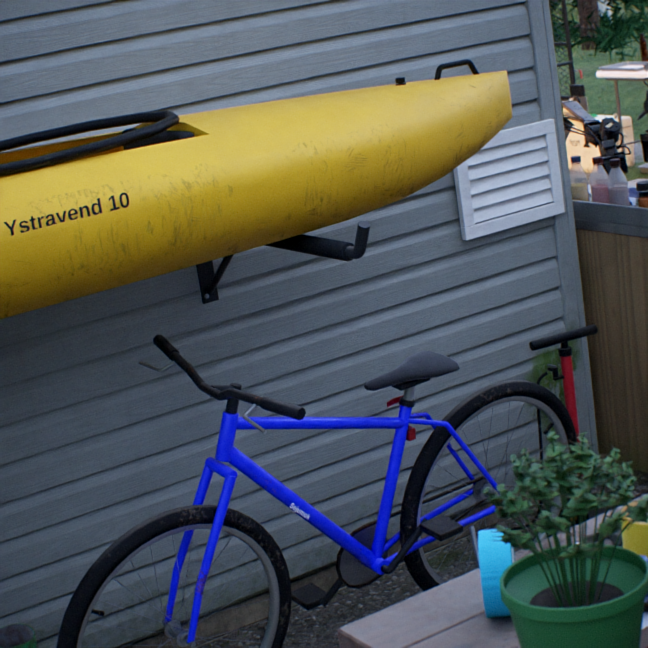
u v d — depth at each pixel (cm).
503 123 392.9
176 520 342.2
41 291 301.7
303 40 408.9
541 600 197.8
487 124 382.2
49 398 383.2
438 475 455.1
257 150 325.5
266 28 402.2
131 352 395.2
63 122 374.8
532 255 463.2
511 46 448.3
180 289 399.3
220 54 395.9
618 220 459.0
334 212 343.7
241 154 322.8
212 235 319.2
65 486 390.1
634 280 460.3
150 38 385.5
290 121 339.3
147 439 400.1
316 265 422.0
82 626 334.5
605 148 488.2
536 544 247.0
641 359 467.0
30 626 388.7
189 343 403.1
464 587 235.3
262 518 423.1
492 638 216.9
